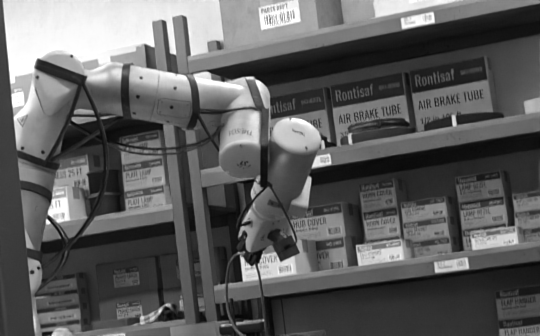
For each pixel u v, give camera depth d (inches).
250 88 107.27
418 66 191.01
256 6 184.32
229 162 103.81
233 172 104.58
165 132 183.31
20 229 40.54
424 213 180.40
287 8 182.36
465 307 185.90
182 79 105.99
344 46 185.85
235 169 104.32
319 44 175.67
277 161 104.03
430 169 189.24
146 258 200.45
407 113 186.47
